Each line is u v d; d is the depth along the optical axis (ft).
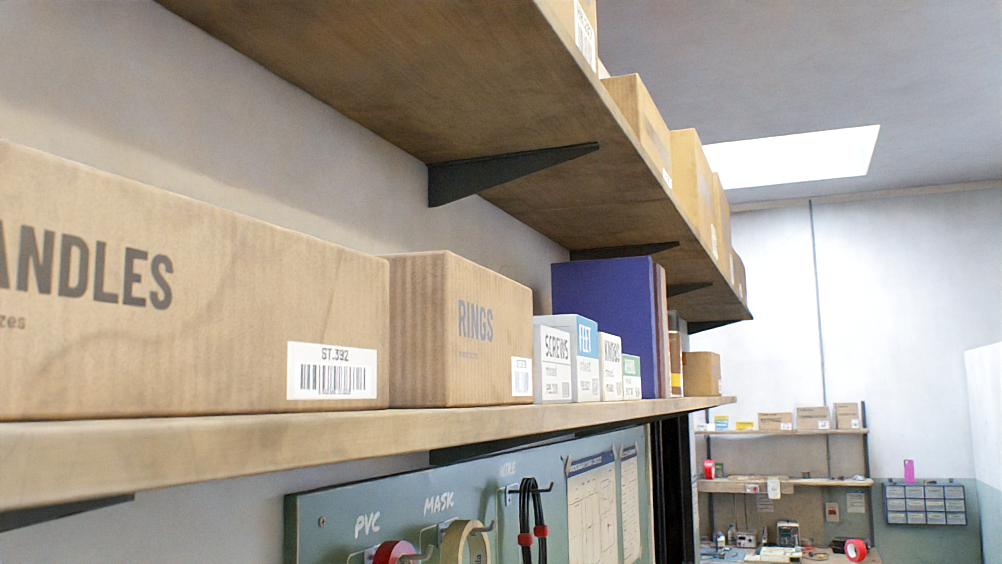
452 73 2.541
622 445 6.623
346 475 2.761
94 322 0.906
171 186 2.066
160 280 1.004
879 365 17.069
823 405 17.362
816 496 17.131
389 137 3.150
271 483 2.370
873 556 15.658
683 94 11.674
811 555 15.741
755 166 16.947
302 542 2.407
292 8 2.093
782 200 18.132
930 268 16.961
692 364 6.939
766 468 17.604
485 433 1.562
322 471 2.626
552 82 2.628
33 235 0.837
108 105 1.884
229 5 2.068
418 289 1.662
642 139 4.014
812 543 16.699
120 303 0.943
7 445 0.619
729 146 17.198
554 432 3.183
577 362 2.651
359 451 1.118
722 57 10.397
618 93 4.042
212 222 1.104
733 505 17.708
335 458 1.060
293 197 2.578
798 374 17.629
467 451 3.302
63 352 0.864
